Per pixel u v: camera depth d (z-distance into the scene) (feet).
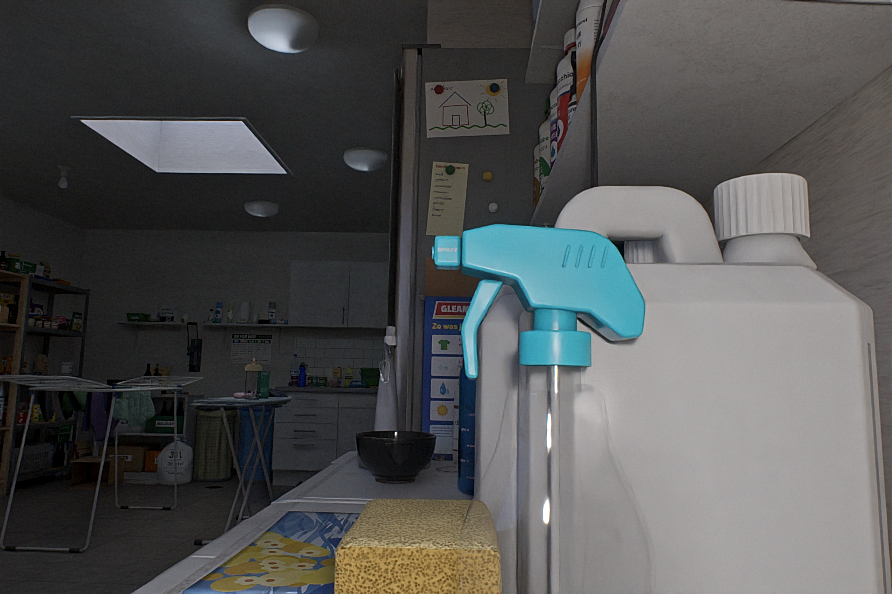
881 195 2.238
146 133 15.471
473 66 5.463
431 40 7.713
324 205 18.931
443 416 4.325
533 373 1.181
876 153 2.269
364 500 2.859
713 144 2.939
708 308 1.124
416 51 5.498
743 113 2.597
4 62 10.533
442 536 1.151
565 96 3.442
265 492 18.447
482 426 1.589
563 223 1.334
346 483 3.283
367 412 19.659
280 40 9.027
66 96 11.788
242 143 16.054
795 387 1.100
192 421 20.905
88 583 10.212
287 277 22.258
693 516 1.079
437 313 4.420
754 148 2.978
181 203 19.052
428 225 5.289
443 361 4.375
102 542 12.677
